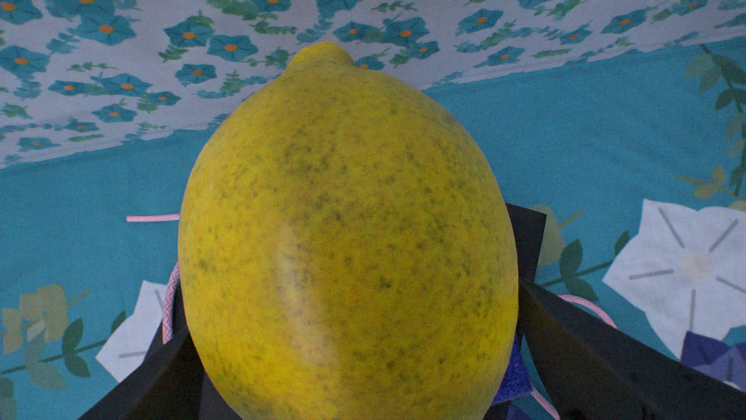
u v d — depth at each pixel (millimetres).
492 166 311
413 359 80
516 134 313
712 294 286
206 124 324
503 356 95
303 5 214
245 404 90
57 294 320
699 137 303
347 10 223
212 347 89
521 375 188
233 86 278
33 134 295
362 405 81
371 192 81
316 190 80
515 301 99
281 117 87
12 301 322
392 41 256
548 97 316
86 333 314
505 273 94
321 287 78
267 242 80
